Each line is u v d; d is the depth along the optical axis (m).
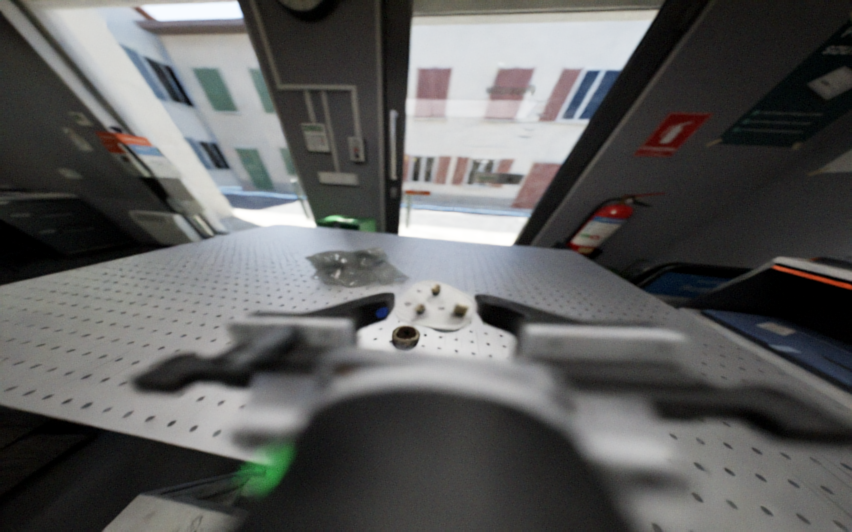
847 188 0.653
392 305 0.129
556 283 0.503
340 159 1.035
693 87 0.671
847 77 0.608
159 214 1.502
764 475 0.173
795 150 0.746
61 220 1.512
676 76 0.659
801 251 0.706
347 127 0.921
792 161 0.770
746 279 0.606
